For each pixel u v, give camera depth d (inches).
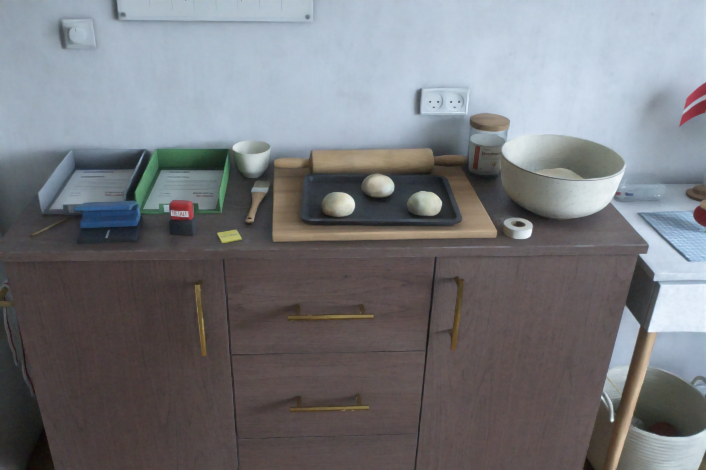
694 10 62.44
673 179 70.54
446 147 67.24
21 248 50.83
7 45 60.02
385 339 56.95
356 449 62.69
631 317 78.66
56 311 53.60
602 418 71.35
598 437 72.26
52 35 59.87
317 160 60.53
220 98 63.48
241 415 59.87
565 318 57.12
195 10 59.18
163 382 57.59
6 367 68.65
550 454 64.61
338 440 62.01
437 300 55.43
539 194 54.10
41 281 52.24
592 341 58.47
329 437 61.77
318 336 56.37
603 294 56.21
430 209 54.37
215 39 60.92
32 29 59.52
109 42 60.46
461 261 53.81
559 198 53.60
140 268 52.26
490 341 57.76
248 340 56.10
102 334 54.90
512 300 55.90
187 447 61.24
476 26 61.86
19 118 63.15
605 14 62.09
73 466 61.44
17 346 59.35
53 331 54.46
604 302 56.60
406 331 56.70
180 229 52.81
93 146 64.88
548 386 60.56
